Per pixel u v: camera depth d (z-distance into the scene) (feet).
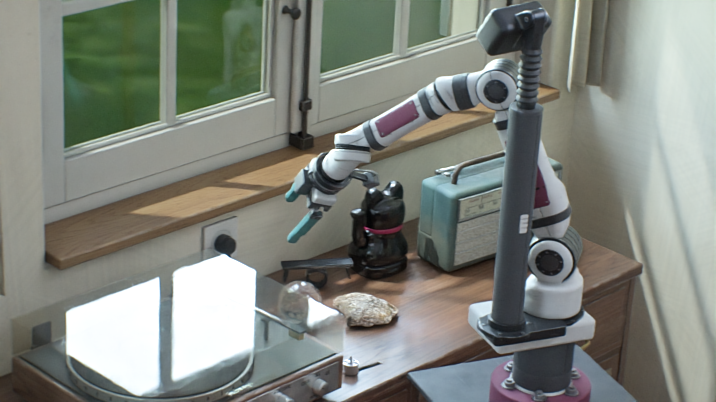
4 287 9.824
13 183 10.037
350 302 11.188
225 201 11.148
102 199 11.001
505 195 9.488
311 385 10.094
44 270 10.404
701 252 13.151
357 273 11.767
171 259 11.108
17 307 10.348
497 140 13.086
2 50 9.693
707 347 13.337
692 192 13.070
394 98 12.647
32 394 9.950
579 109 13.612
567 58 13.375
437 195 11.685
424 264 11.940
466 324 11.204
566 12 13.183
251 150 11.789
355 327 11.095
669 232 13.311
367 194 11.560
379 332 11.052
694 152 12.966
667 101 13.018
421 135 12.293
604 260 12.134
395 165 12.353
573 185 13.847
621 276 11.971
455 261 11.775
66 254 10.371
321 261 11.520
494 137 13.049
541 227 9.804
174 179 11.378
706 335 13.314
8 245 10.154
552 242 9.796
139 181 11.171
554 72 13.315
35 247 10.300
